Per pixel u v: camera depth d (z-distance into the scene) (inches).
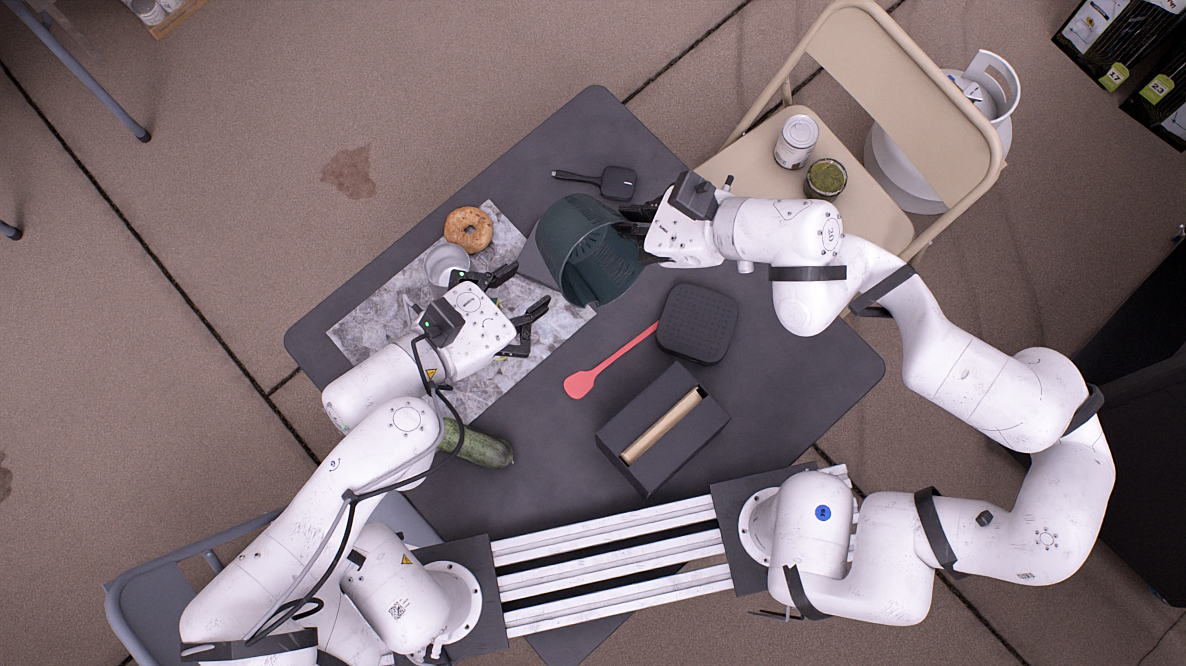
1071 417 36.96
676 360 61.06
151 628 56.68
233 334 91.78
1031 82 96.84
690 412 54.92
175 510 87.17
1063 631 81.89
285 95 98.98
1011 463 86.08
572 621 55.23
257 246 94.29
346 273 93.20
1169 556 72.32
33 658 83.82
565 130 65.90
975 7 99.50
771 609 83.18
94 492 87.85
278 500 87.15
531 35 100.10
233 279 93.38
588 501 58.72
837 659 81.84
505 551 56.73
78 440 89.29
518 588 55.88
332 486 36.47
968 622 82.35
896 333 89.83
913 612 40.78
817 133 72.33
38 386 90.90
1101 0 88.91
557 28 100.24
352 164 96.50
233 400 89.94
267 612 32.93
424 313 41.10
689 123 96.65
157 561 59.95
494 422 60.29
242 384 90.35
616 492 58.82
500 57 99.46
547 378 60.99
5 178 97.30
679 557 56.06
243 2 102.37
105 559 86.09
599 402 60.45
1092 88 96.45
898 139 67.99
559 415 60.29
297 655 33.55
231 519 86.79
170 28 101.28
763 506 51.86
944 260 91.73
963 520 40.08
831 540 43.93
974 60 79.25
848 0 65.94
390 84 98.96
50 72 100.69
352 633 41.43
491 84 98.60
